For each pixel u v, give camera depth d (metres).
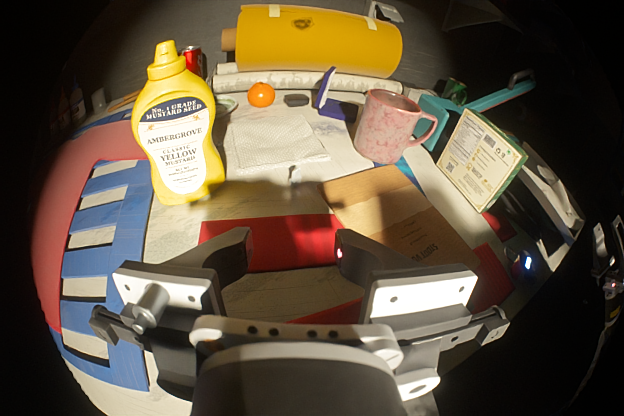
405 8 0.535
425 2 0.519
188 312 0.063
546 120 1.028
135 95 0.404
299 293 0.216
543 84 0.946
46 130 0.225
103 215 0.201
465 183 0.363
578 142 1.197
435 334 0.071
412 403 0.452
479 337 0.074
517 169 0.280
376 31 0.435
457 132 0.352
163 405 0.109
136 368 0.116
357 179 0.333
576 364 0.782
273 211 0.275
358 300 0.221
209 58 0.504
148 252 0.202
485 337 0.071
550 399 0.632
